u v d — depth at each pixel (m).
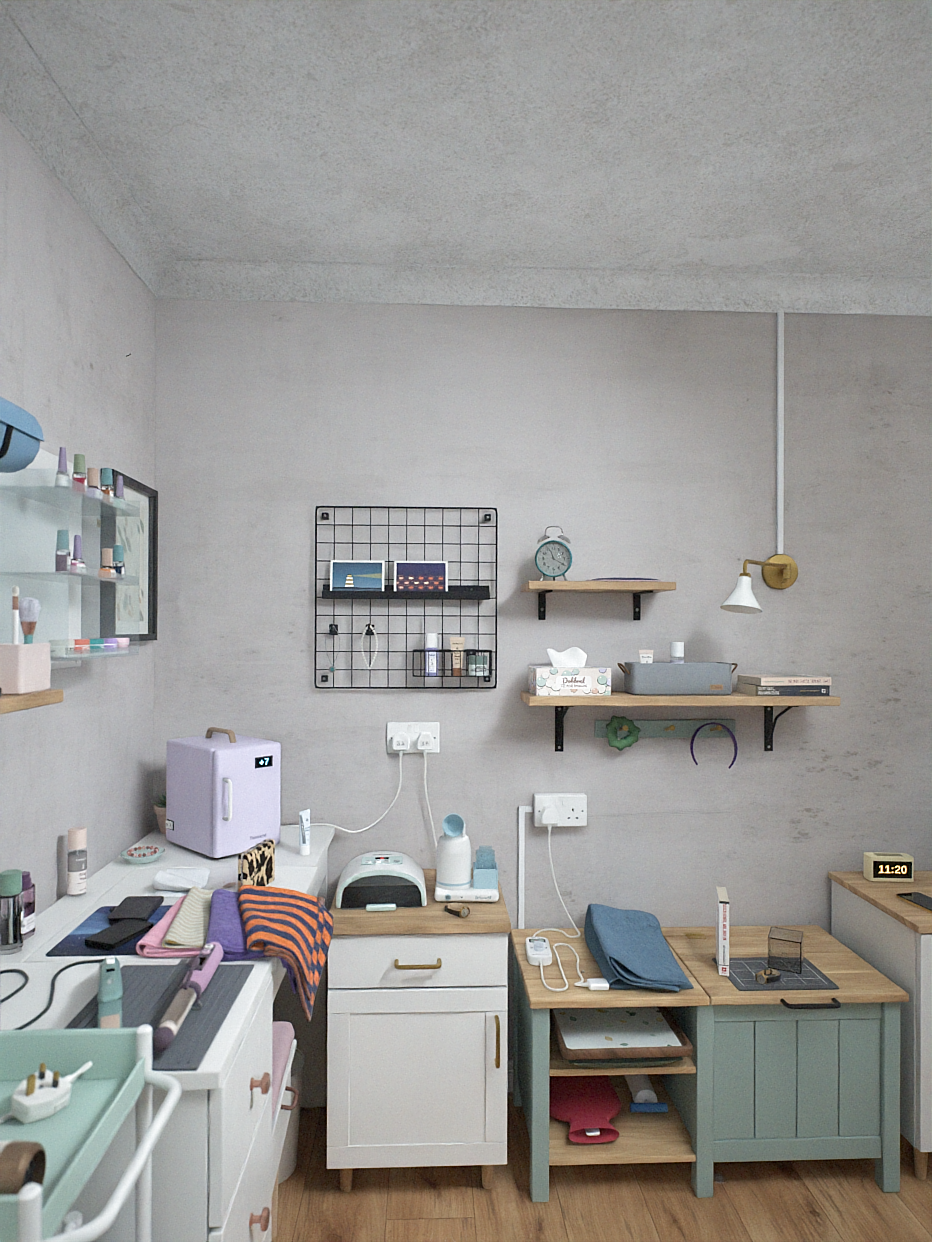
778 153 1.622
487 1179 1.824
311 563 2.182
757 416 2.238
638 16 1.261
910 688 2.255
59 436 1.603
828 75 1.393
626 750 2.219
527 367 2.210
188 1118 0.970
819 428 2.246
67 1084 0.874
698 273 2.154
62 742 1.622
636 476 2.223
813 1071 1.823
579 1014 1.944
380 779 2.189
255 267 2.121
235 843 1.851
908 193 1.769
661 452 2.226
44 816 1.547
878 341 2.254
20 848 1.455
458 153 1.627
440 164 1.665
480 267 2.127
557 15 1.260
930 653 2.258
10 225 1.412
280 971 1.461
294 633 2.180
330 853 2.182
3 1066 0.922
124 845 1.958
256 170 1.690
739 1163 1.917
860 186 1.742
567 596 2.213
